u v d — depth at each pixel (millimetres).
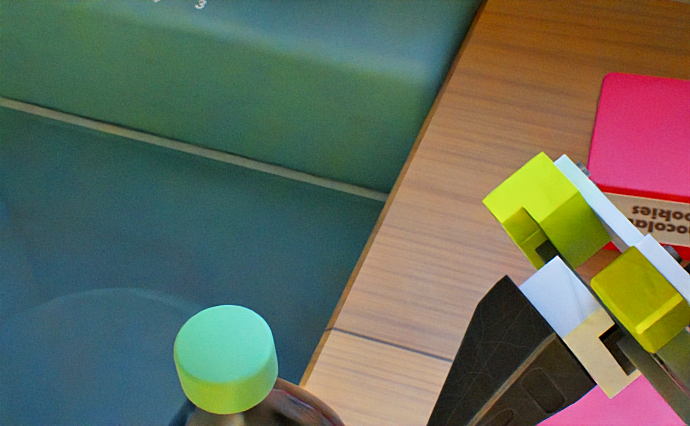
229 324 444
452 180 796
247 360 435
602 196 444
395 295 751
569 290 423
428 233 775
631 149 737
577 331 417
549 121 818
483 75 843
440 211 783
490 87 837
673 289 402
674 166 728
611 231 444
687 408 409
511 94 833
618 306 407
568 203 440
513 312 423
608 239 459
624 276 410
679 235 738
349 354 731
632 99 757
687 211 724
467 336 431
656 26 858
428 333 736
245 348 438
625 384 444
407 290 753
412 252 768
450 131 818
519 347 418
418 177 799
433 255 766
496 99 831
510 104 828
